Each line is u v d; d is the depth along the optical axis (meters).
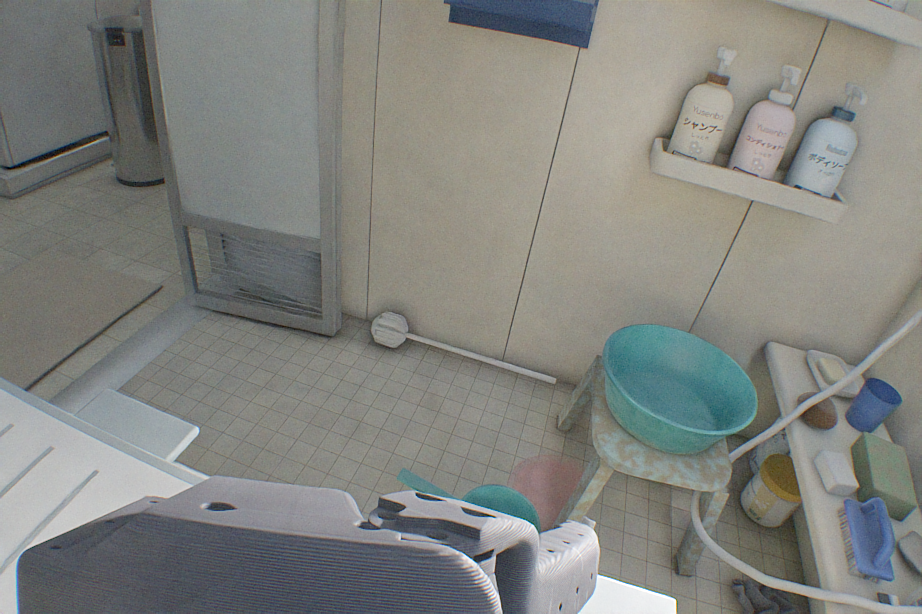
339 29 0.935
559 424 1.196
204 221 1.198
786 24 0.794
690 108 0.841
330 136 1.031
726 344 1.146
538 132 1.021
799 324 1.067
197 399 1.120
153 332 1.262
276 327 1.356
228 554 0.058
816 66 0.812
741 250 1.024
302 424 1.110
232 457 1.015
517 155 1.059
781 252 1.000
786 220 0.965
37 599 0.057
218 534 0.059
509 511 0.956
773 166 0.843
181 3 0.925
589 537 0.121
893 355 0.960
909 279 0.942
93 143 1.979
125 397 0.409
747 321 1.101
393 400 1.205
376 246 1.288
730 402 0.912
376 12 0.985
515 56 0.957
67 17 1.706
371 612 0.058
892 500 0.717
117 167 1.861
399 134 1.110
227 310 1.349
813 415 0.875
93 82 1.920
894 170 0.853
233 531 0.060
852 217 0.921
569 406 1.161
